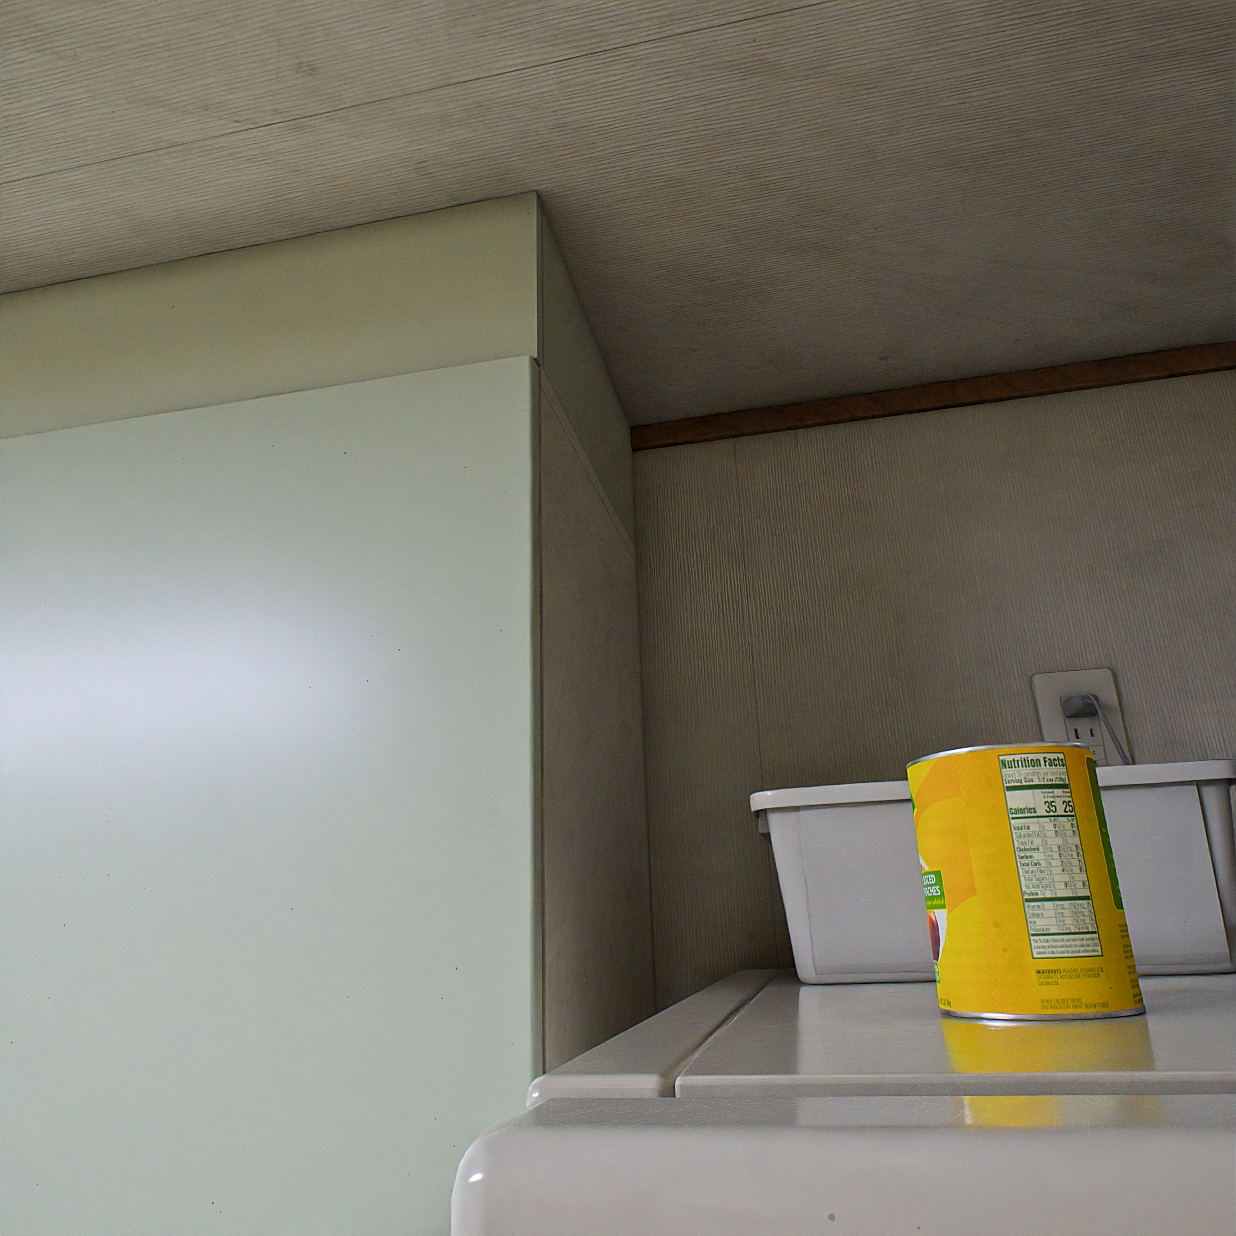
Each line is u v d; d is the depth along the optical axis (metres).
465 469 0.608
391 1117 0.490
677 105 0.620
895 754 0.854
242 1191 0.493
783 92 0.614
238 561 0.623
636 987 0.748
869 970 0.560
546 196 0.693
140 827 0.575
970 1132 0.175
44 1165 0.520
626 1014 0.703
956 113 0.635
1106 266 0.791
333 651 0.586
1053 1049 0.258
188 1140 0.508
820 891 0.574
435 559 0.591
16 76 0.581
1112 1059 0.237
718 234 0.737
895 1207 0.166
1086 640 0.851
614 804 0.736
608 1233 0.174
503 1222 0.179
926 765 0.382
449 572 0.586
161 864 0.564
